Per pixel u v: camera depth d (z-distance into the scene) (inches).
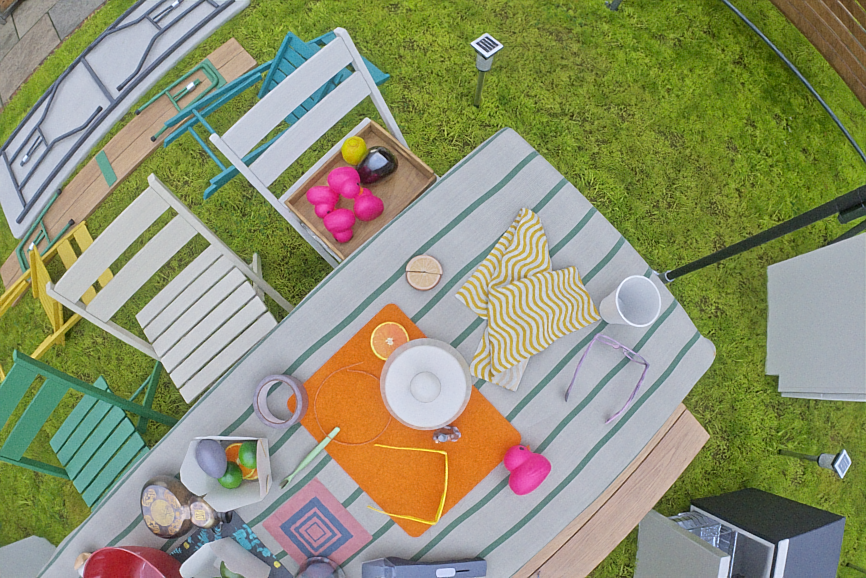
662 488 42.67
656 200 66.63
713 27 72.63
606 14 72.48
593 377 32.83
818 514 41.01
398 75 69.62
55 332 58.77
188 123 60.26
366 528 31.04
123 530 30.39
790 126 68.95
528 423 32.32
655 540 53.08
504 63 70.19
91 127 65.82
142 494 28.48
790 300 57.94
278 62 63.87
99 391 40.99
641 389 32.68
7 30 75.43
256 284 50.02
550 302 32.60
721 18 73.12
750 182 67.04
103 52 69.99
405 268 33.99
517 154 35.25
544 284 32.68
